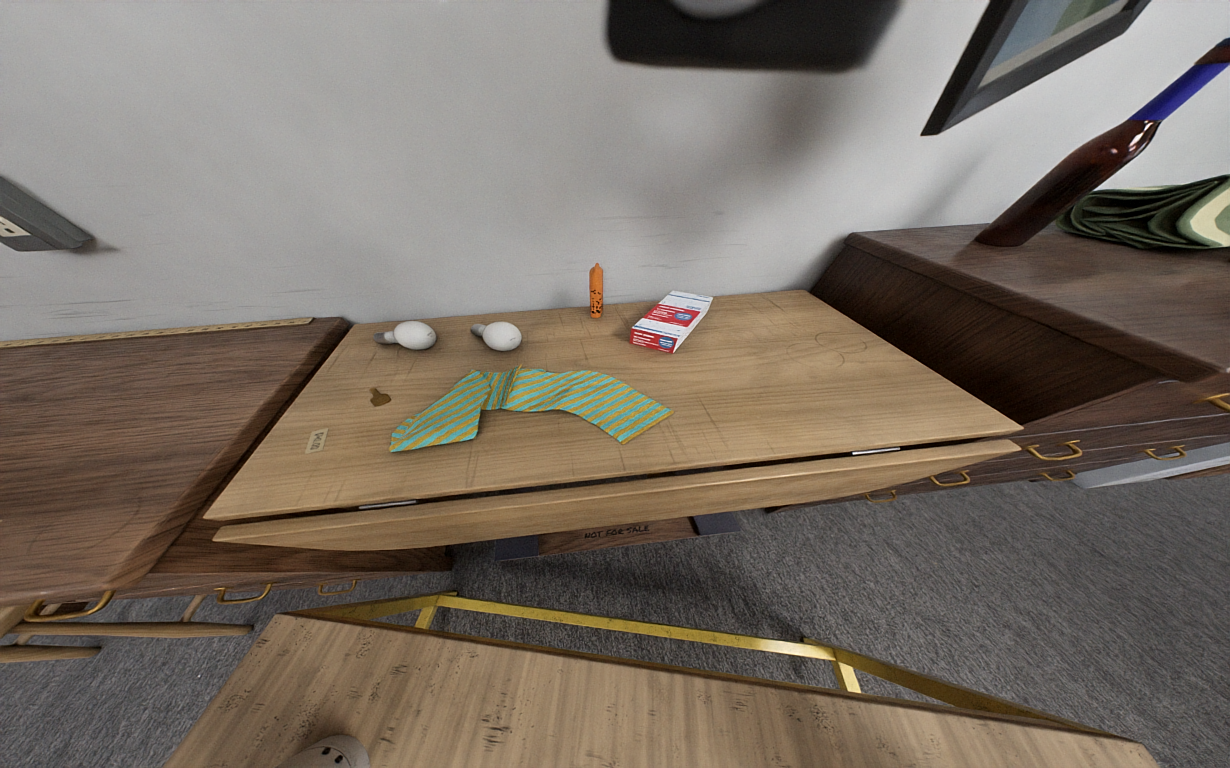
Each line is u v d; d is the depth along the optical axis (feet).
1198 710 2.045
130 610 2.655
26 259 1.444
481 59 1.053
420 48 1.017
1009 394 1.253
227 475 1.164
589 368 1.440
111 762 2.021
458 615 2.557
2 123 1.060
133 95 1.037
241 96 1.067
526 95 1.144
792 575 2.699
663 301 1.679
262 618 2.583
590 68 1.101
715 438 1.116
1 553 0.874
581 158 1.337
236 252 1.522
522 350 1.565
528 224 1.560
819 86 1.214
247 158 1.213
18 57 0.944
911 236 1.660
